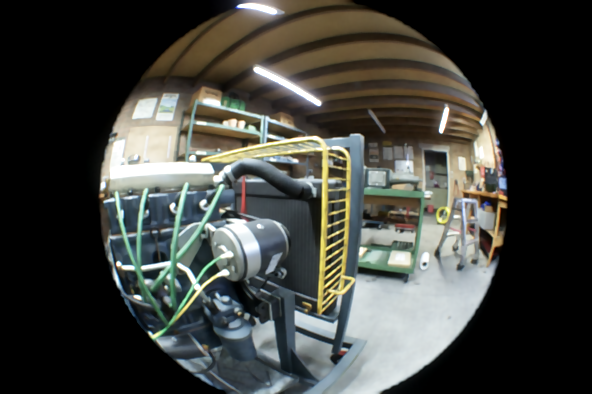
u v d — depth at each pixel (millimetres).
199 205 349
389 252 1902
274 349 751
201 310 305
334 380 364
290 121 3302
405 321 880
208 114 2198
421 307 978
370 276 1666
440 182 6108
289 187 448
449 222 1743
